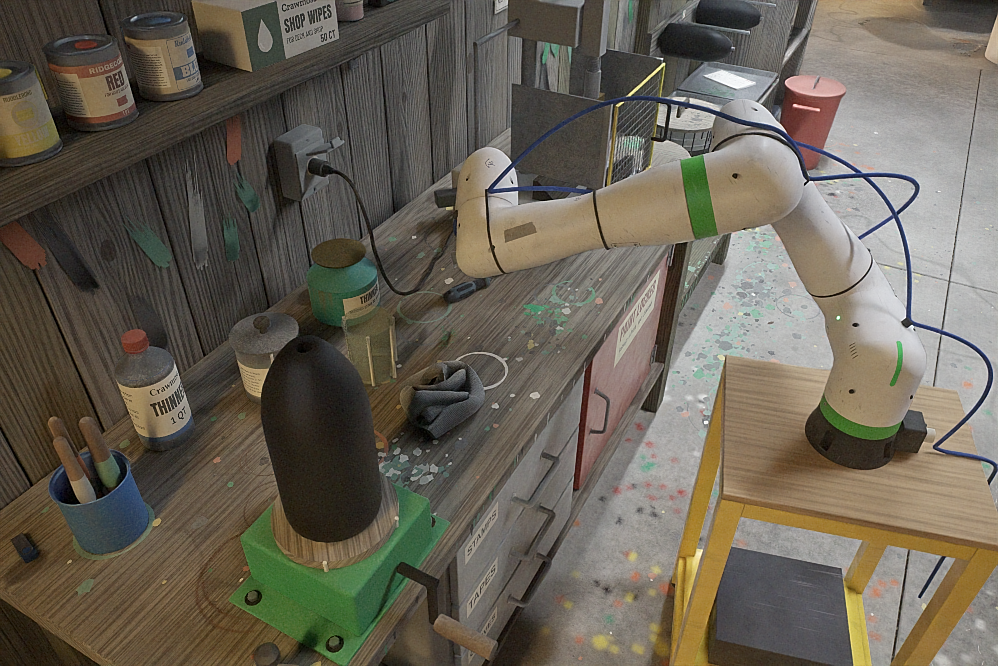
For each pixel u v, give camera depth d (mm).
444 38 1909
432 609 1047
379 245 1791
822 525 1306
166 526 1157
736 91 3732
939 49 5593
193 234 1380
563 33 1758
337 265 1479
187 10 1230
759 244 3447
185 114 1062
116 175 1207
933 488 1327
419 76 1863
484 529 1376
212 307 1481
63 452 1008
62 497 1101
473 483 1227
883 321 1283
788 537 2194
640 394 2339
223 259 1468
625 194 1155
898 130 4448
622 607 2016
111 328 1287
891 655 1918
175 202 1325
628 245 1194
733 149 1122
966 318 3022
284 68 1208
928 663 1453
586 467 2033
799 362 2804
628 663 1895
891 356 1231
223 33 1183
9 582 1080
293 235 1628
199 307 1451
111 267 1250
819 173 4008
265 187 1509
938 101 4802
